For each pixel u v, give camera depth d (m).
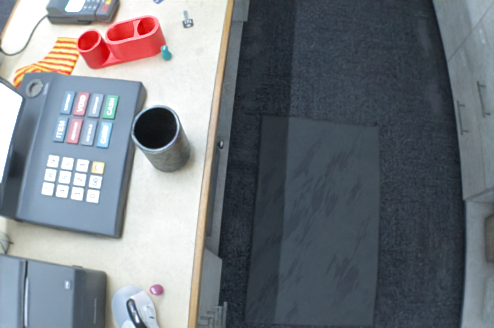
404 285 1.495
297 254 1.534
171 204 0.670
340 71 1.786
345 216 1.578
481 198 1.401
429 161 1.656
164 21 0.784
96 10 0.750
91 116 0.663
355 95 1.749
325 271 1.513
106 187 0.639
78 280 0.519
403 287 1.493
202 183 0.681
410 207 1.594
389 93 1.755
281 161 1.648
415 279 1.501
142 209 0.667
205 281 0.911
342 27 1.865
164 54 0.733
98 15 0.748
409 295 1.482
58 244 0.646
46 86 0.658
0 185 0.535
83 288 0.524
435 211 1.587
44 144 0.637
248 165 1.650
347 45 1.832
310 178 1.626
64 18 0.762
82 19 0.768
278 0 1.914
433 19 1.905
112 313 0.612
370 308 1.464
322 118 1.714
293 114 1.719
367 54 1.818
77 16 0.757
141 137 0.622
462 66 1.532
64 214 0.612
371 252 1.533
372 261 1.522
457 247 1.537
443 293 1.478
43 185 0.614
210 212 1.360
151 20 0.714
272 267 1.520
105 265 0.637
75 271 0.518
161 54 0.759
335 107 1.730
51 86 0.661
